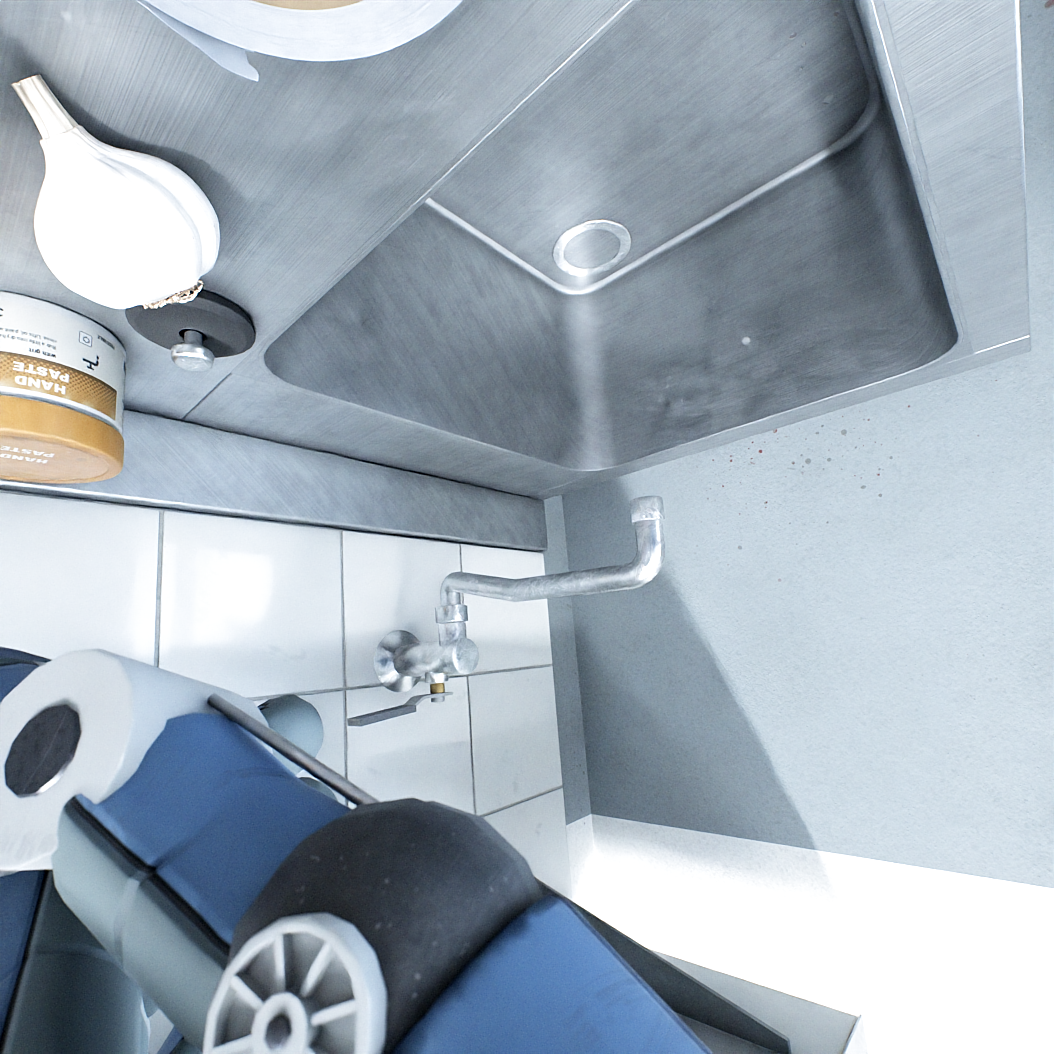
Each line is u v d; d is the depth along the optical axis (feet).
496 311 1.930
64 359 0.979
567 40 0.623
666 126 1.552
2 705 0.274
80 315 1.014
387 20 0.457
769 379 1.775
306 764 0.265
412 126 0.710
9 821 0.243
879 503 1.835
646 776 2.314
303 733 0.538
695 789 2.171
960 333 1.339
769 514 2.067
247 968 0.174
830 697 1.886
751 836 2.020
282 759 0.518
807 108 1.532
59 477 1.128
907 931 1.698
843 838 1.828
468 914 0.188
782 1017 1.561
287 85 0.648
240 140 0.710
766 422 1.812
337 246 0.903
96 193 0.634
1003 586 1.613
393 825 0.211
